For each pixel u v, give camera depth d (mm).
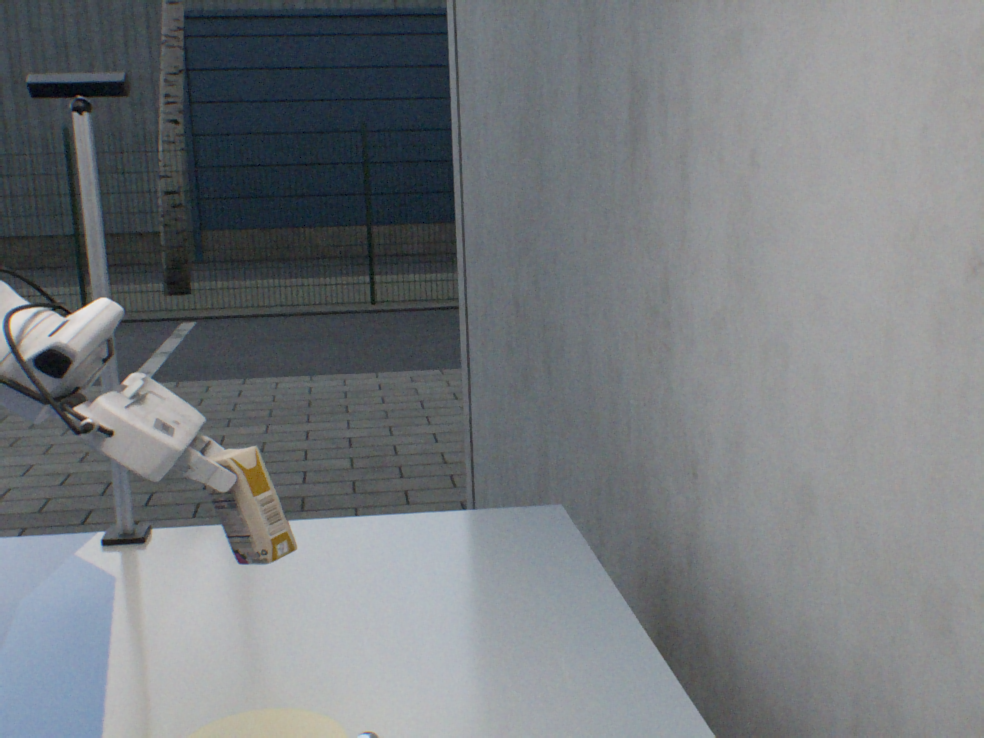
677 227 1542
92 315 855
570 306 2273
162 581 1529
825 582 1134
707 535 1497
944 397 889
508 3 2776
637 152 1716
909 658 971
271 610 1419
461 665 1250
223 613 1414
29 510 4615
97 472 5172
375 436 5732
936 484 909
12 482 5041
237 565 1583
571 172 2185
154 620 1397
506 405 3234
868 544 1035
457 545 1643
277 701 1177
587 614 1382
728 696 1453
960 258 854
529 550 1614
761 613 1317
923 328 914
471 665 1250
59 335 839
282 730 1116
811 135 1101
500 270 3185
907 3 907
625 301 1842
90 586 1517
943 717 921
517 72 2711
